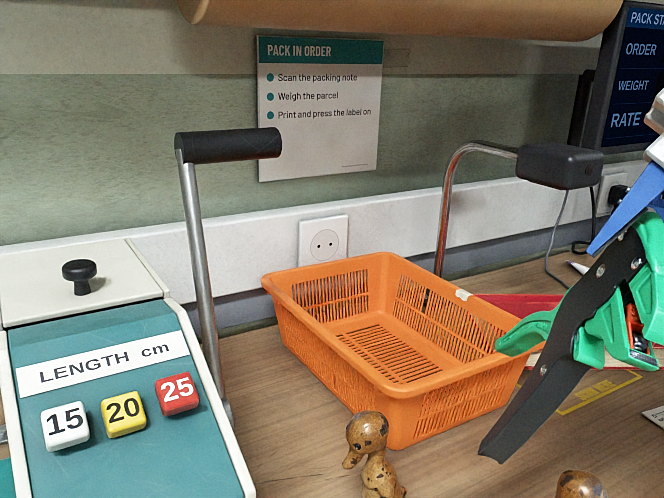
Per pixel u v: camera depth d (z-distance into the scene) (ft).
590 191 3.600
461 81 3.123
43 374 1.198
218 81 2.406
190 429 1.208
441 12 2.090
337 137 2.780
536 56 3.369
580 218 3.881
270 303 2.791
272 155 1.626
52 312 1.385
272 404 2.150
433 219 3.133
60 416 1.087
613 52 2.719
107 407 1.148
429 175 3.223
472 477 1.819
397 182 3.114
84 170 2.237
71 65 2.095
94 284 1.544
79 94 2.141
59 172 2.192
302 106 2.624
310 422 2.055
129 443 1.153
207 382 1.296
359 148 2.871
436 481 1.798
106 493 1.076
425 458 1.896
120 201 2.351
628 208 0.829
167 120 2.345
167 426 1.199
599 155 2.198
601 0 2.464
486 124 3.332
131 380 1.248
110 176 2.297
